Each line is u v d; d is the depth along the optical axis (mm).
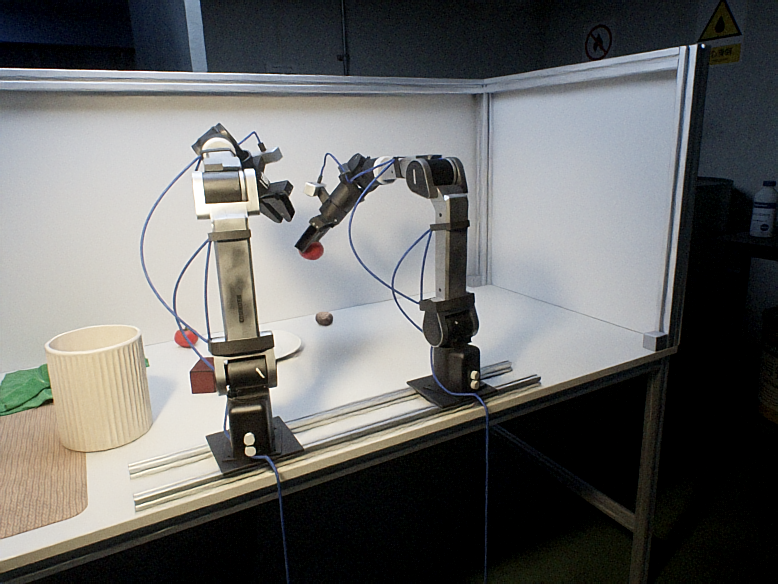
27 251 1276
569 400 2343
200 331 1507
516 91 1672
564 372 1199
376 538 1759
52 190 1275
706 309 2251
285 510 1907
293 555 1698
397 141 1675
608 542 1708
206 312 868
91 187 1312
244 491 851
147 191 1372
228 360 860
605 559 1640
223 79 1366
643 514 1441
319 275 1643
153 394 1161
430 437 1033
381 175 1135
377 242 1714
